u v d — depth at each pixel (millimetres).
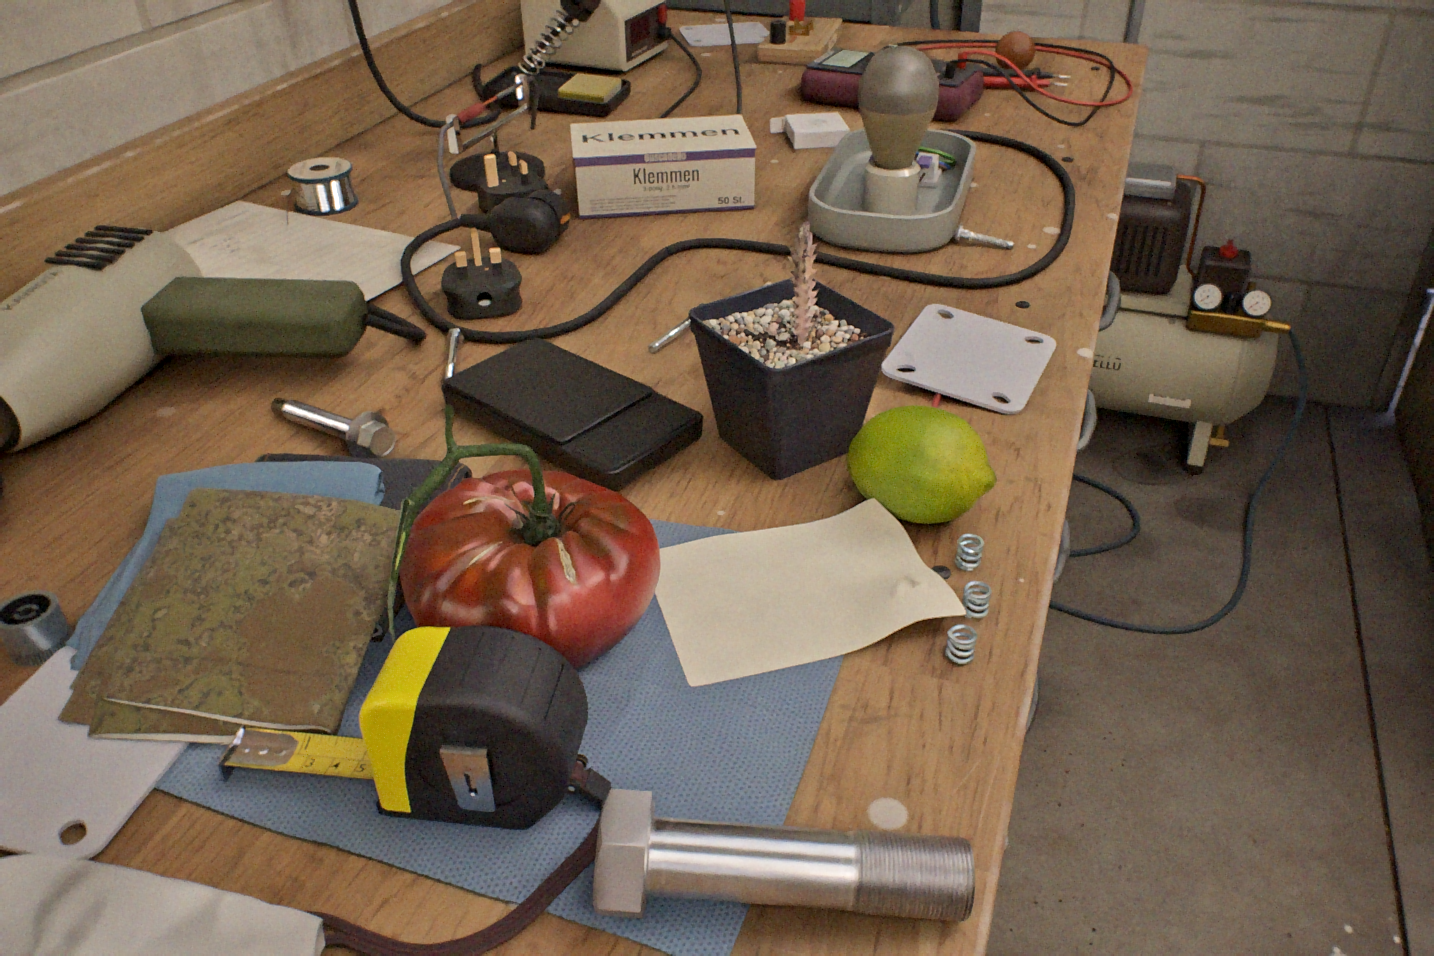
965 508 548
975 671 487
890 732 459
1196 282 2042
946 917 378
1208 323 1997
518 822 414
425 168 998
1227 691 1693
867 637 498
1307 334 2296
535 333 731
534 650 407
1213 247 2043
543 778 398
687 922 388
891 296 782
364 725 395
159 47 909
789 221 892
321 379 697
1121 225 1975
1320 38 2016
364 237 867
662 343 722
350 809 428
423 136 1068
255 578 498
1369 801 1525
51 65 825
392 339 739
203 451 633
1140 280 2014
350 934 385
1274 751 1598
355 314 676
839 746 454
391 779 410
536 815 410
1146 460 2189
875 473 546
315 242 856
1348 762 1580
